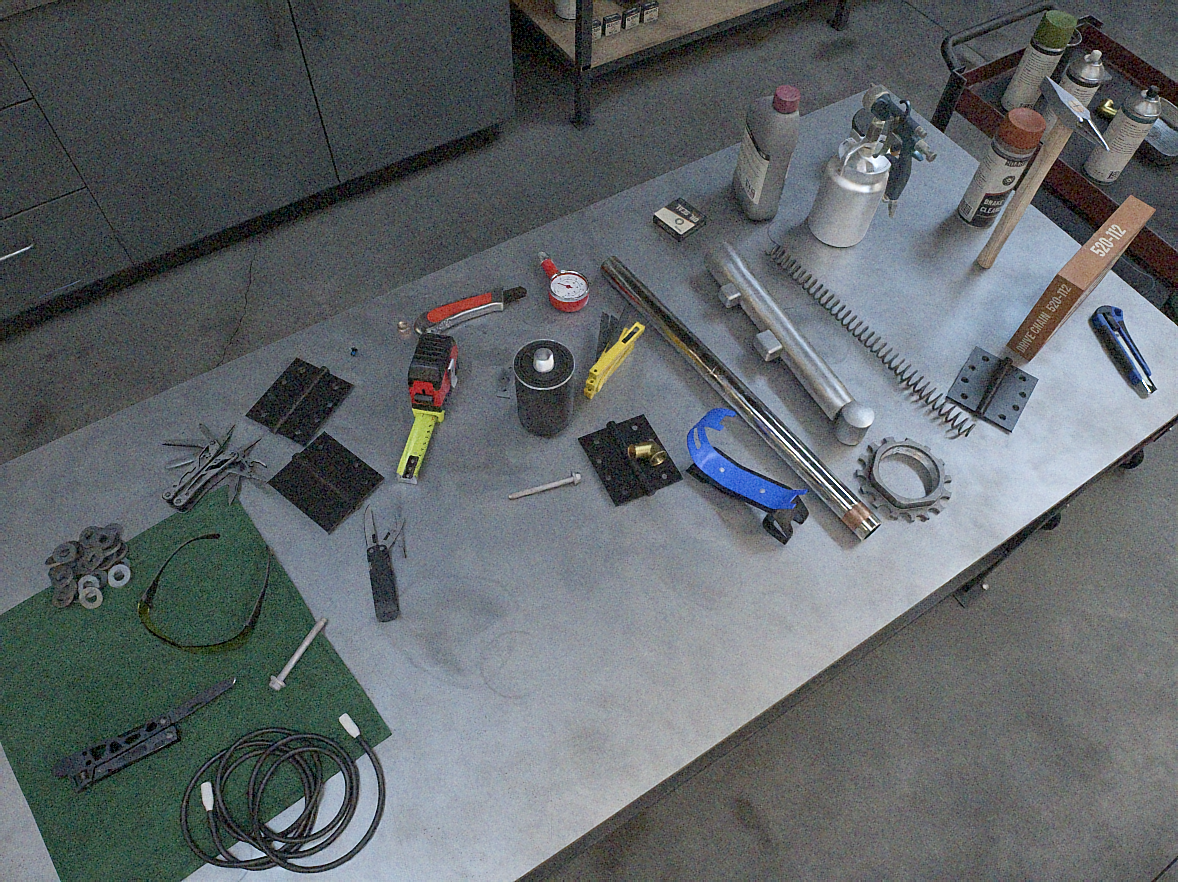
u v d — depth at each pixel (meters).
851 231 1.312
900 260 1.336
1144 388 1.204
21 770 0.895
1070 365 1.236
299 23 2.015
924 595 1.039
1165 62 3.121
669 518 1.085
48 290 2.170
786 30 3.124
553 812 0.897
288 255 2.458
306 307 2.356
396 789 0.905
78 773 0.882
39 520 1.057
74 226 2.080
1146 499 2.108
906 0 3.265
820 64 3.018
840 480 1.088
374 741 0.926
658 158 2.721
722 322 1.258
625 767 0.924
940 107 1.676
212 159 2.158
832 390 1.140
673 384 1.196
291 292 2.384
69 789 0.887
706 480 1.114
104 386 2.199
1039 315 1.175
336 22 2.066
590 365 1.209
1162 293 1.845
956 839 1.680
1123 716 1.817
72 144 1.924
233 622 0.991
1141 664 1.880
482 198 2.601
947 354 1.239
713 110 2.859
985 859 1.660
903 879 1.639
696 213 1.351
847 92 2.937
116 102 1.910
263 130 2.178
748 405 1.141
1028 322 1.196
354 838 0.878
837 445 1.150
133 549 1.036
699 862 1.648
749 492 1.072
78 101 1.859
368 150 2.413
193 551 1.037
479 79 2.440
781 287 1.298
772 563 1.056
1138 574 1.998
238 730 0.927
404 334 1.225
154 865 0.852
